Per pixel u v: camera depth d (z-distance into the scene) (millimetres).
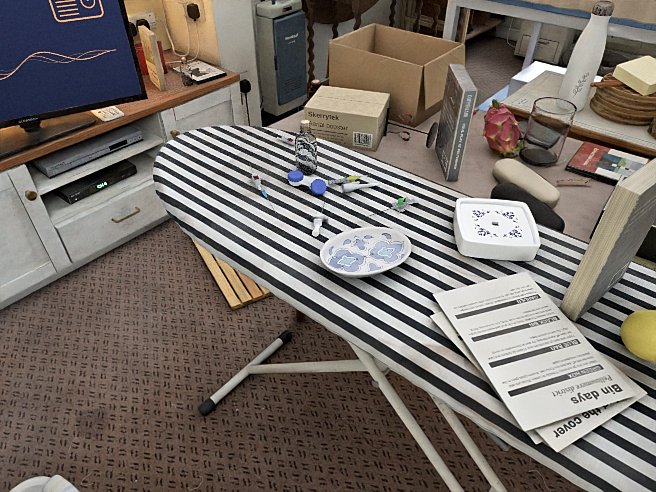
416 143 1123
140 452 1301
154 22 2045
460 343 601
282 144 1001
